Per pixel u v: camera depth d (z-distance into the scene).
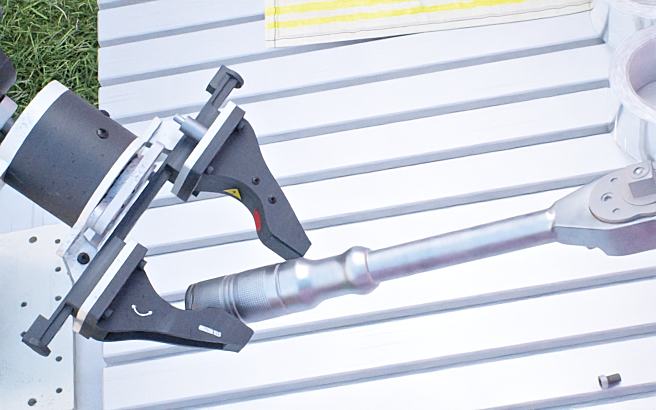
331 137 1.084
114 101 1.136
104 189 0.653
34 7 2.311
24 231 1.421
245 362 0.974
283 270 0.673
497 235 0.636
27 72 2.225
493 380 0.940
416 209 1.043
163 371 0.978
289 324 0.988
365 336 0.974
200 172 0.671
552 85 1.086
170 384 0.971
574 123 1.061
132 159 0.693
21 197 1.461
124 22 1.188
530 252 0.997
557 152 1.047
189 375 0.974
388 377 0.966
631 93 1.007
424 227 1.022
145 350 0.992
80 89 2.169
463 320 0.971
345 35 1.144
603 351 0.943
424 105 1.091
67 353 1.327
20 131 0.651
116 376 0.981
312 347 0.974
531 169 1.040
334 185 1.056
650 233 0.607
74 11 2.293
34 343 0.642
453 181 1.043
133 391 0.972
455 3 1.150
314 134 1.100
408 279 0.997
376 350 0.966
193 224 1.051
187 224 1.052
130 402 0.967
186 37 1.168
